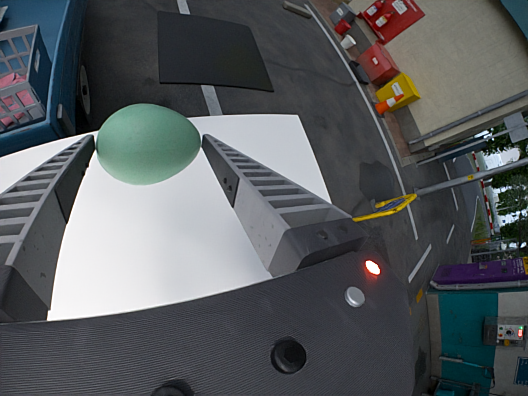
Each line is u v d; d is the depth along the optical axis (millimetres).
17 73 391
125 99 1099
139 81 1163
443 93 2374
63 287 189
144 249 257
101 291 215
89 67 986
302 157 436
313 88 2081
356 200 1988
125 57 1131
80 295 199
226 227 323
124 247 244
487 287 1746
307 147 452
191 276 280
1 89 261
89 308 201
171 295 261
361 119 2463
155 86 1217
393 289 53
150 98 1187
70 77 483
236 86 1537
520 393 1090
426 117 2758
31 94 348
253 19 1924
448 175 4825
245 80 1590
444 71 2216
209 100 1406
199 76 1381
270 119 416
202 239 300
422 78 2564
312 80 2117
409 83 2485
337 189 1871
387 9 2445
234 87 1546
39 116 439
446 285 2300
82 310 196
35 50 326
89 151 101
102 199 240
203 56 1437
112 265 231
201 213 308
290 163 416
